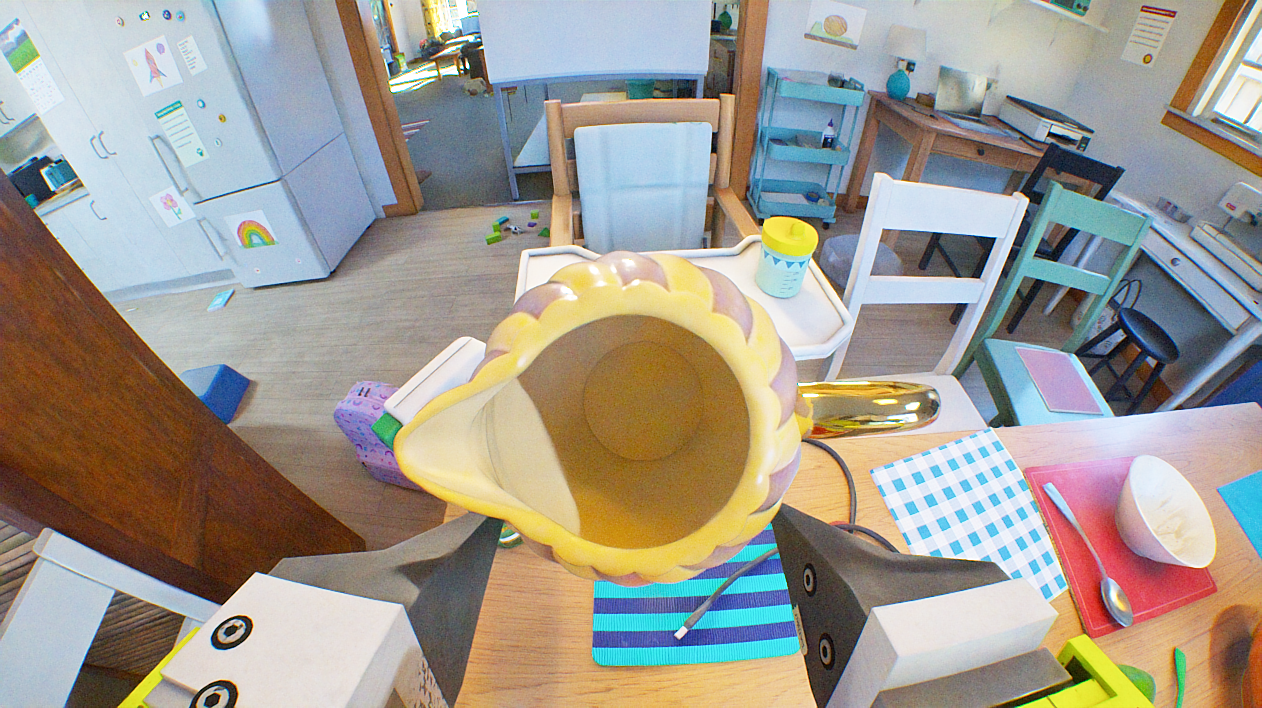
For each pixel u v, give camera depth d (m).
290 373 1.580
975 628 0.053
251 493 0.672
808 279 0.617
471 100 4.466
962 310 1.608
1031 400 0.834
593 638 0.333
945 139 1.489
